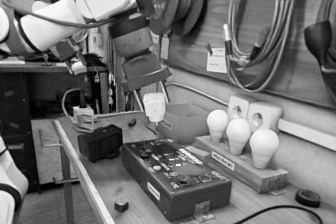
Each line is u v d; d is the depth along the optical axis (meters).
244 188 0.742
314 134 0.688
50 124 2.021
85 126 1.123
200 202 0.617
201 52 1.036
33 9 1.201
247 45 0.836
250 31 0.819
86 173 0.777
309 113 0.710
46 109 2.104
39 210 2.007
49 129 2.031
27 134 1.985
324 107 0.676
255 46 0.710
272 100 0.803
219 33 0.937
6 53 0.678
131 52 0.619
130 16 0.596
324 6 0.582
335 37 0.619
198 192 0.603
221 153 0.833
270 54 0.716
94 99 2.517
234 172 0.792
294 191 0.741
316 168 0.714
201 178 0.657
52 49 3.487
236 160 0.792
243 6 0.832
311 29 0.566
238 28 0.859
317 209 0.672
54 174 2.170
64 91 2.468
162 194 0.609
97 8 0.570
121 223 0.589
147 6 0.607
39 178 2.129
